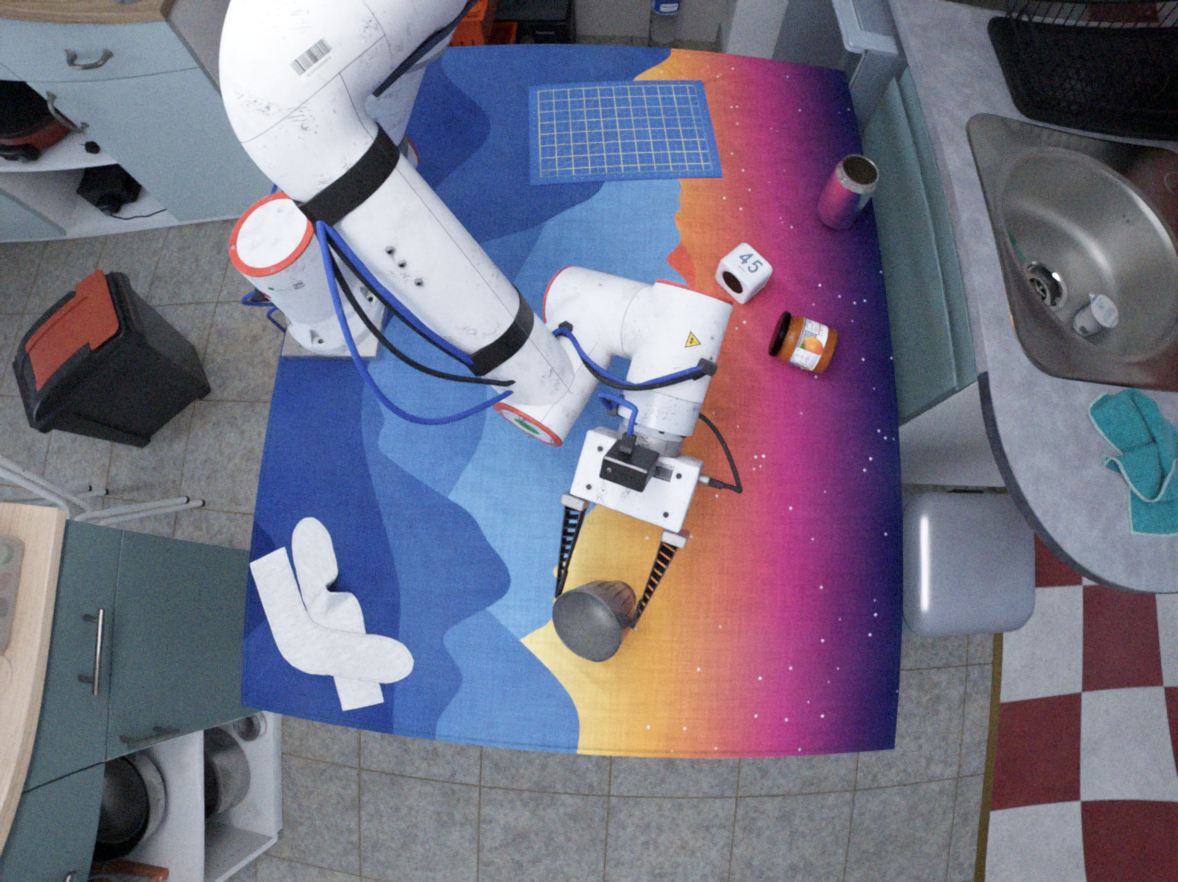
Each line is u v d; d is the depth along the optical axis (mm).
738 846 1415
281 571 780
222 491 1637
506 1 1531
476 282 462
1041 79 878
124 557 861
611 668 755
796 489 802
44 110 1396
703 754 728
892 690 740
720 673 751
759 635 761
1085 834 1375
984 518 969
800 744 728
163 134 1314
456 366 844
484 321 485
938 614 939
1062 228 966
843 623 762
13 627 661
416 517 799
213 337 1746
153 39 1018
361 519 798
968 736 1460
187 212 1697
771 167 916
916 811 1417
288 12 269
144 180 1500
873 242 885
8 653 653
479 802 1451
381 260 410
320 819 1431
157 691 923
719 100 948
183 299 1781
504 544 790
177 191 1577
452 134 936
